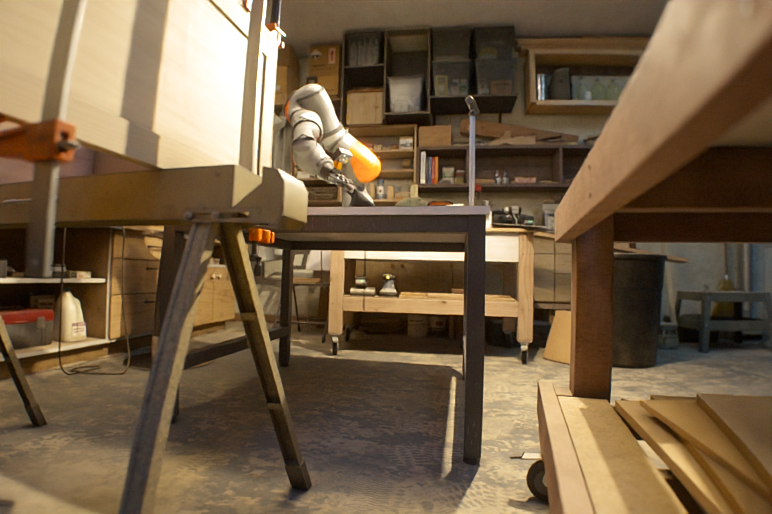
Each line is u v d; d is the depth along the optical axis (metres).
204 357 1.503
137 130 0.627
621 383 1.971
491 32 3.659
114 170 1.140
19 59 0.429
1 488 0.762
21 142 0.399
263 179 0.638
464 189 3.732
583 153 3.628
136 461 0.499
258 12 0.799
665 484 0.506
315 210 1.230
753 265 3.388
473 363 1.121
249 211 0.640
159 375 0.551
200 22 0.773
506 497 0.925
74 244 2.230
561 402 0.906
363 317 3.954
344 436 1.293
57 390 1.545
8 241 2.069
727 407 0.615
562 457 0.615
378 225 1.198
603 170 0.493
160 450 0.510
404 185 3.956
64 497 0.797
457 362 2.471
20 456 0.943
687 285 3.487
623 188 0.430
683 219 0.981
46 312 1.874
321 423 1.402
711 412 0.618
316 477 1.014
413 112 3.579
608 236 0.960
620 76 3.683
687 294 3.039
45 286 2.253
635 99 0.346
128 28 0.598
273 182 0.634
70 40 0.393
